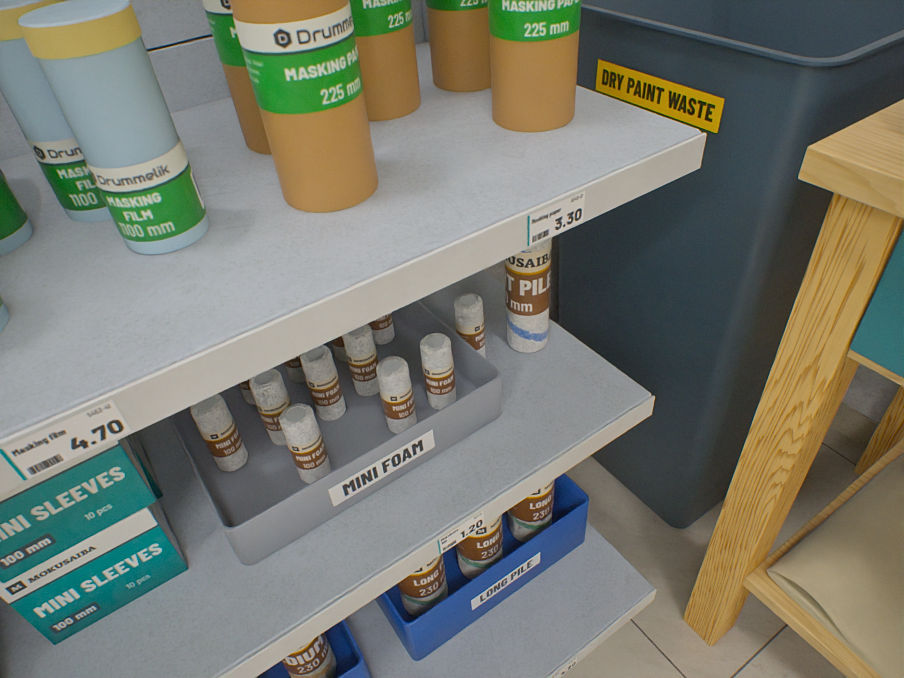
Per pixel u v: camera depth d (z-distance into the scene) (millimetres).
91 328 411
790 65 642
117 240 494
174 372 381
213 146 619
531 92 565
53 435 357
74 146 478
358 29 580
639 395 789
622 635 1077
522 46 541
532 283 780
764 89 676
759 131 702
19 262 480
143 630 607
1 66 438
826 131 685
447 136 597
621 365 1118
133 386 371
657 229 899
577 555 1043
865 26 904
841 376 658
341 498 673
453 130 606
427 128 614
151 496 578
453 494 699
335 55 437
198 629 604
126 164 426
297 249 465
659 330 991
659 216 884
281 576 639
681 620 1089
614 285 1035
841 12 922
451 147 578
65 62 381
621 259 992
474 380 806
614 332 1092
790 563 892
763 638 1057
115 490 552
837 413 1349
